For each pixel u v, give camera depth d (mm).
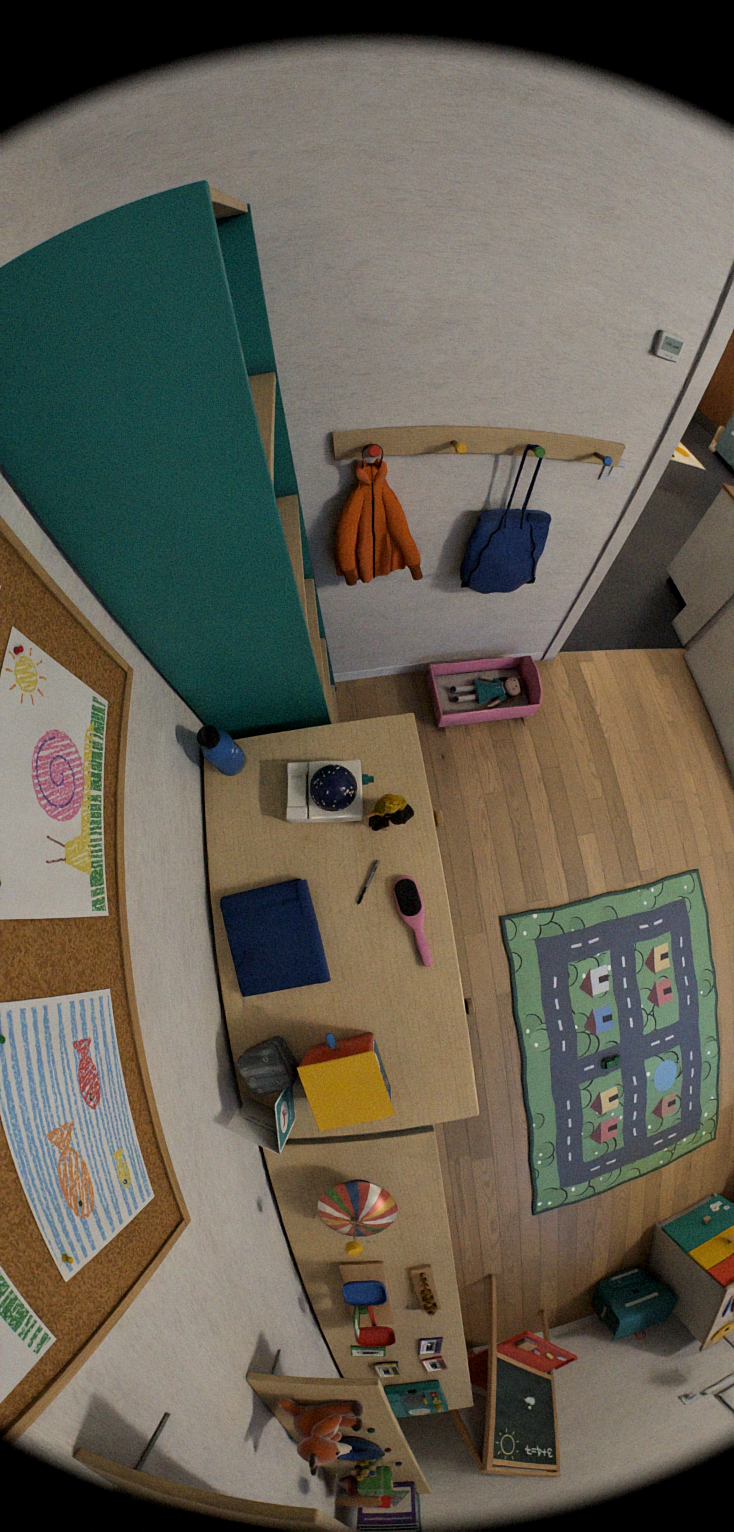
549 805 1747
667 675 1934
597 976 1529
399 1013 758
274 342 537
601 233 248
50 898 360
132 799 600
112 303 155
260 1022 754
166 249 123
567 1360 529
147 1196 319
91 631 485
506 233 300
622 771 1784
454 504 1046
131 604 544
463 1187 1273
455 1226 1204
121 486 355
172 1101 489
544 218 248
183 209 89
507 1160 1306
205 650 696
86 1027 358
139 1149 354
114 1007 423
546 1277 1046
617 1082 1380
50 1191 196
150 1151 373
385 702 1894
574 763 1799
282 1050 691
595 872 1659
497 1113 1380
